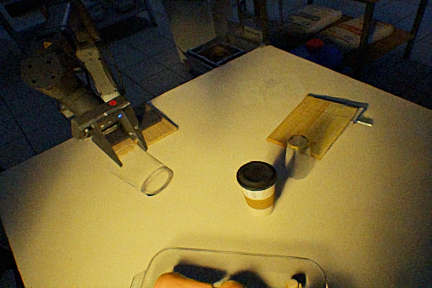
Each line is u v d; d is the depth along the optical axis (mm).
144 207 851
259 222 771
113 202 878
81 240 806
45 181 973
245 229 764
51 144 2233
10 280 1307
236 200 826
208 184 876
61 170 997
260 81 1182
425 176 797
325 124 947
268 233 748
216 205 824
